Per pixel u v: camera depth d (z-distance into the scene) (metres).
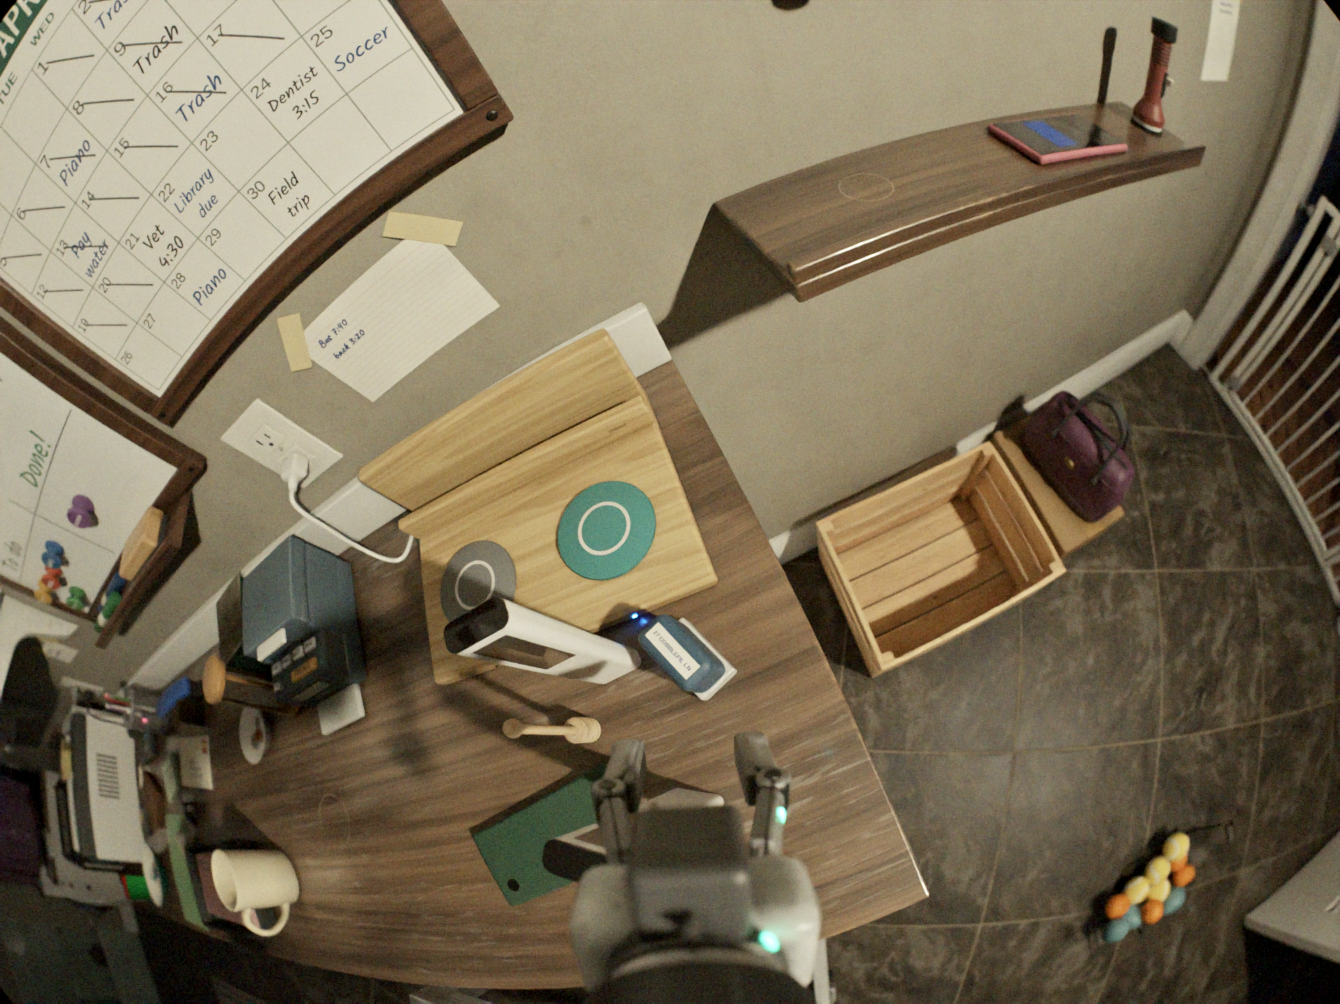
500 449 0.444
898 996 0.634
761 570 0.373
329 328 0.317
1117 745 0.710
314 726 0.446
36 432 0.186
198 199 0.175
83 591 0.341
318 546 0.501
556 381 0.396
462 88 0.207
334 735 0.432
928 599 0.993
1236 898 0.348
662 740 0.343
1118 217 0.483
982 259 0.505
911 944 0.691
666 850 0.079
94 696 0.546
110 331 0.193
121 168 0.120
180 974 1.008
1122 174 0.253
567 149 0.282
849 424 0.742
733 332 0.497
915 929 0.706
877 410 0.736
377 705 0.430
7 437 0.160
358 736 0.423
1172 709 0.677
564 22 0.201
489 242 0.323
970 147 0.308
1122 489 0.670
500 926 0.307
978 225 0.282
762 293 0.463
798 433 0.712
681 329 0.471
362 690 0.443
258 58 0.129
